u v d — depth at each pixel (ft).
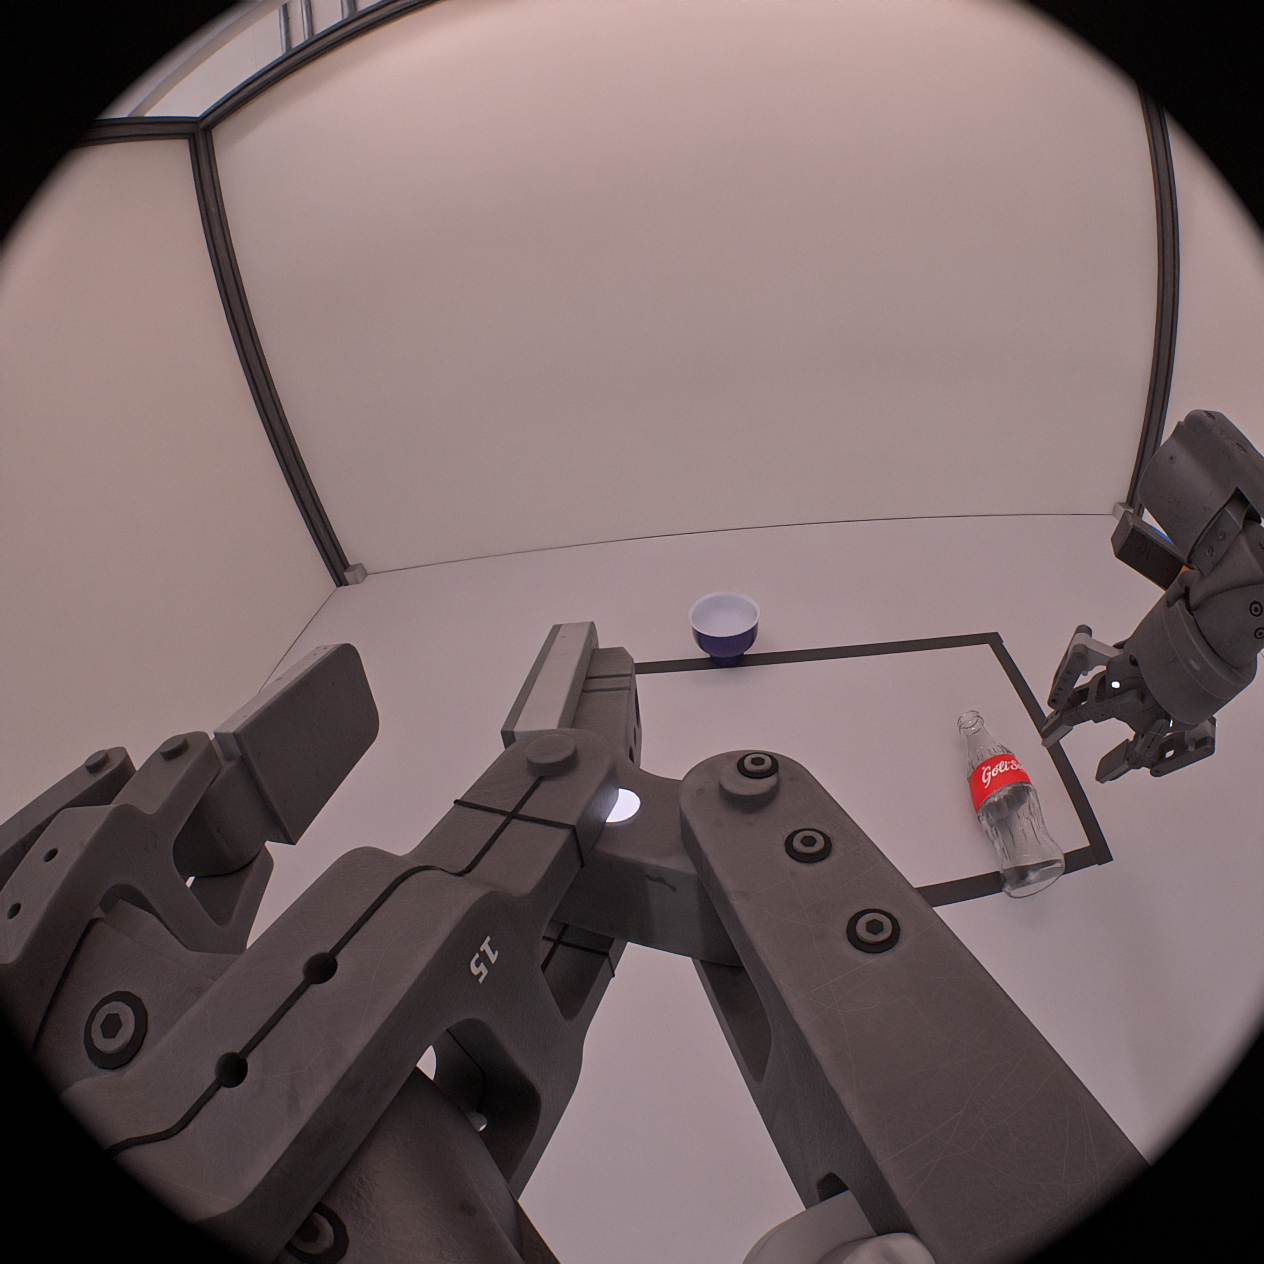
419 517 2.584
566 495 2.464
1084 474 2.041
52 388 0.905
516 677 1.923
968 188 1.329
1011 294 1.587
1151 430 1.712
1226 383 1.105
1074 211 1.225
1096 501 2.118
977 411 1.971
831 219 1.555
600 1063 0.880
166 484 1.575
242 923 0.171
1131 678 0.700
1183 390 1.431
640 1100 0.802
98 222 0.819
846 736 1.470
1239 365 0.977
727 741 1.542
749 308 1.846
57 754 1.001
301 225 1.583
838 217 1.544
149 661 1.497
